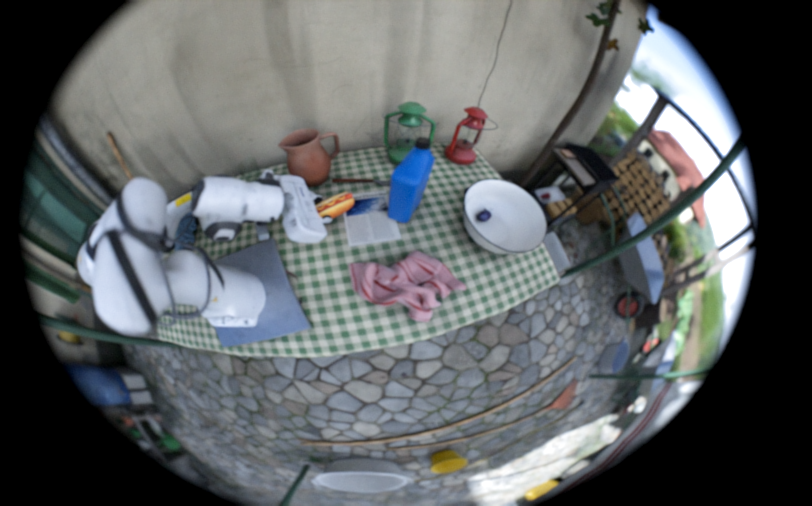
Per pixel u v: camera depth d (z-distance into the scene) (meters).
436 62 0.445
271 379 0.742
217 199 0.260
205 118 0.396
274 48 0.286
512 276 0.465
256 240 0.499
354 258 0.487
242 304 0.324
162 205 0.166
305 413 0.612
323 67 0.404
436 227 0.542
